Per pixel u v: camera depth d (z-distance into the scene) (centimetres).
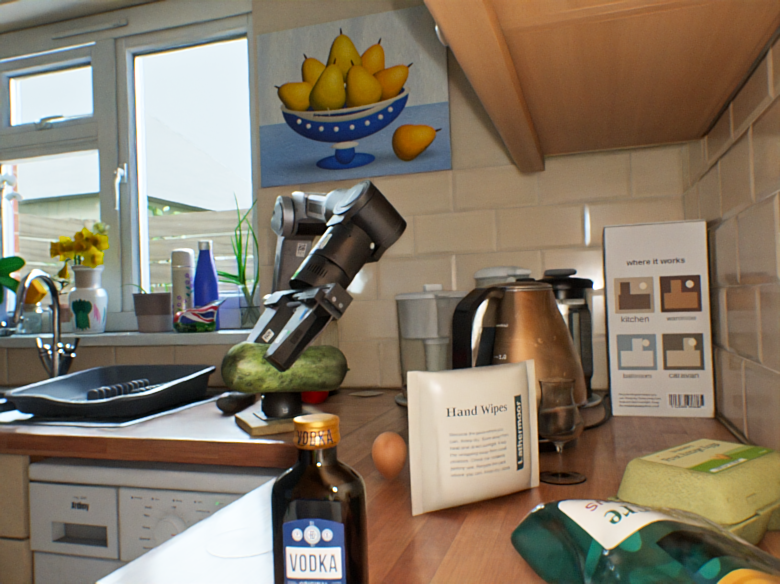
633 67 75.4
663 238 109.6
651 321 110.1
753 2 59.5
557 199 144.3
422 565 51.7
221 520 64.3
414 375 64.2
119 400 125.6
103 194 202.1
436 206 152.9
